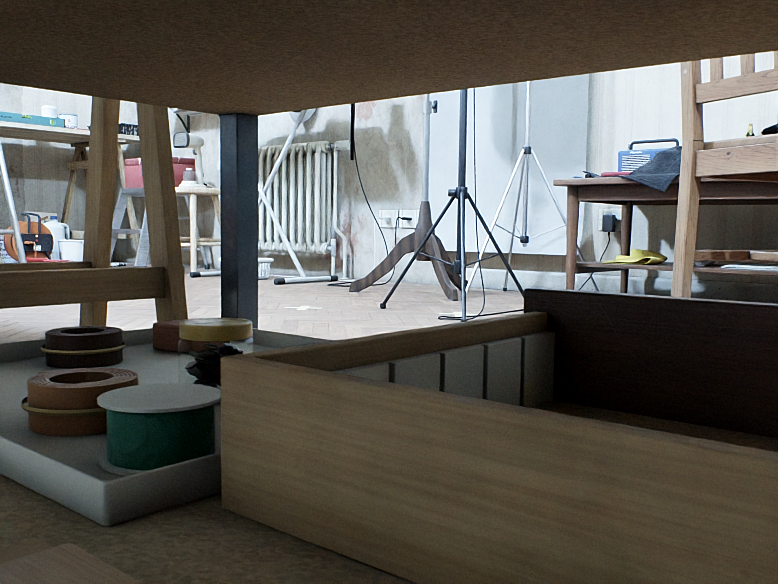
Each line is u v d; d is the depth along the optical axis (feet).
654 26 1.702
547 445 0.869
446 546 0.972
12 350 2.563
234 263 3.163
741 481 0.735
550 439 0.867
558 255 10.186
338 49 1.975
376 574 1.040
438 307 8.195
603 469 0.827
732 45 1.859
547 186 9.296
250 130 3.155
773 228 8.459
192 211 12.807
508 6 1.571
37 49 2.005
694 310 1.760
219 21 1.716
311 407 1.117
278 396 1.162
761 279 8.573
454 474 0.957
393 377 1.506
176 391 1.533
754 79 5.006
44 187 16.054
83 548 1.107
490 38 1.837
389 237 12.057
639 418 1.825
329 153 12.538
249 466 1.218
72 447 1.576
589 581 0.845
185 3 1.579
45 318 6.747
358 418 1.057
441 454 0.968
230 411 1.241
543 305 2.012
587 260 9.922
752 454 0.736
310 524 1.134
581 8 1.575
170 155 3.258
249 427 1.212
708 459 0.754
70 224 16.548
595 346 1.924
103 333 2.474
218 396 1.494
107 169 3.527
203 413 1.457
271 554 1.099
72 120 15.425
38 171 15.933
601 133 9.691
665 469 0.783
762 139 5.104
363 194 12.354
